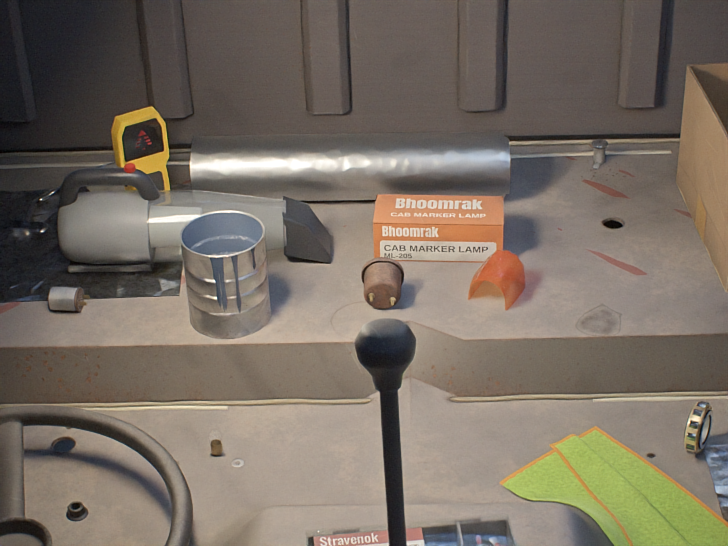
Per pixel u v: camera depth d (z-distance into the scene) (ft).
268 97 7.704
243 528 5.296
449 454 6.129
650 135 7.813
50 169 7.673
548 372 6.386
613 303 6.534
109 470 6.105
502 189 7.131
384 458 3.926
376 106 7.732
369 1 7.400
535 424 6.271
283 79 7.645
